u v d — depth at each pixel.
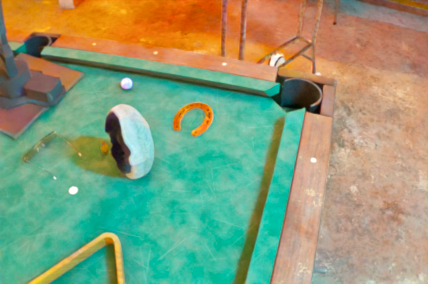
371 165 2.079
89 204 0.988
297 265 0.840
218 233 0.940
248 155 1.107
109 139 1.142
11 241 0.904
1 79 1.188
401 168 2.066
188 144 1.133
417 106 2.422
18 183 1.027
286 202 0.954
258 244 0.878
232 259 0.894
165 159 1.094
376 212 1.874
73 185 1.028
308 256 0.854
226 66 1.317
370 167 2.069
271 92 1.264
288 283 0.811
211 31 2.953
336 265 1.686
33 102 1.218
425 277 1.626
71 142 1.133
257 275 0.826
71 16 3.148
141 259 0.889
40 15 3.187
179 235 0.935
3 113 1.197
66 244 0.908
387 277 1.637
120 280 0.819
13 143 1.128
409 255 1.707
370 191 1.961
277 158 1.050
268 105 1.249
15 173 1.050
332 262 1.696
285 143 1.086
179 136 1.153
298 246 0.871
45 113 1.217
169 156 1.101
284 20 3.094
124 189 1.023
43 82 1.217
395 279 1.628
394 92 2.510
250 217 0.971
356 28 3.059
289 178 1.004
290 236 0.889
